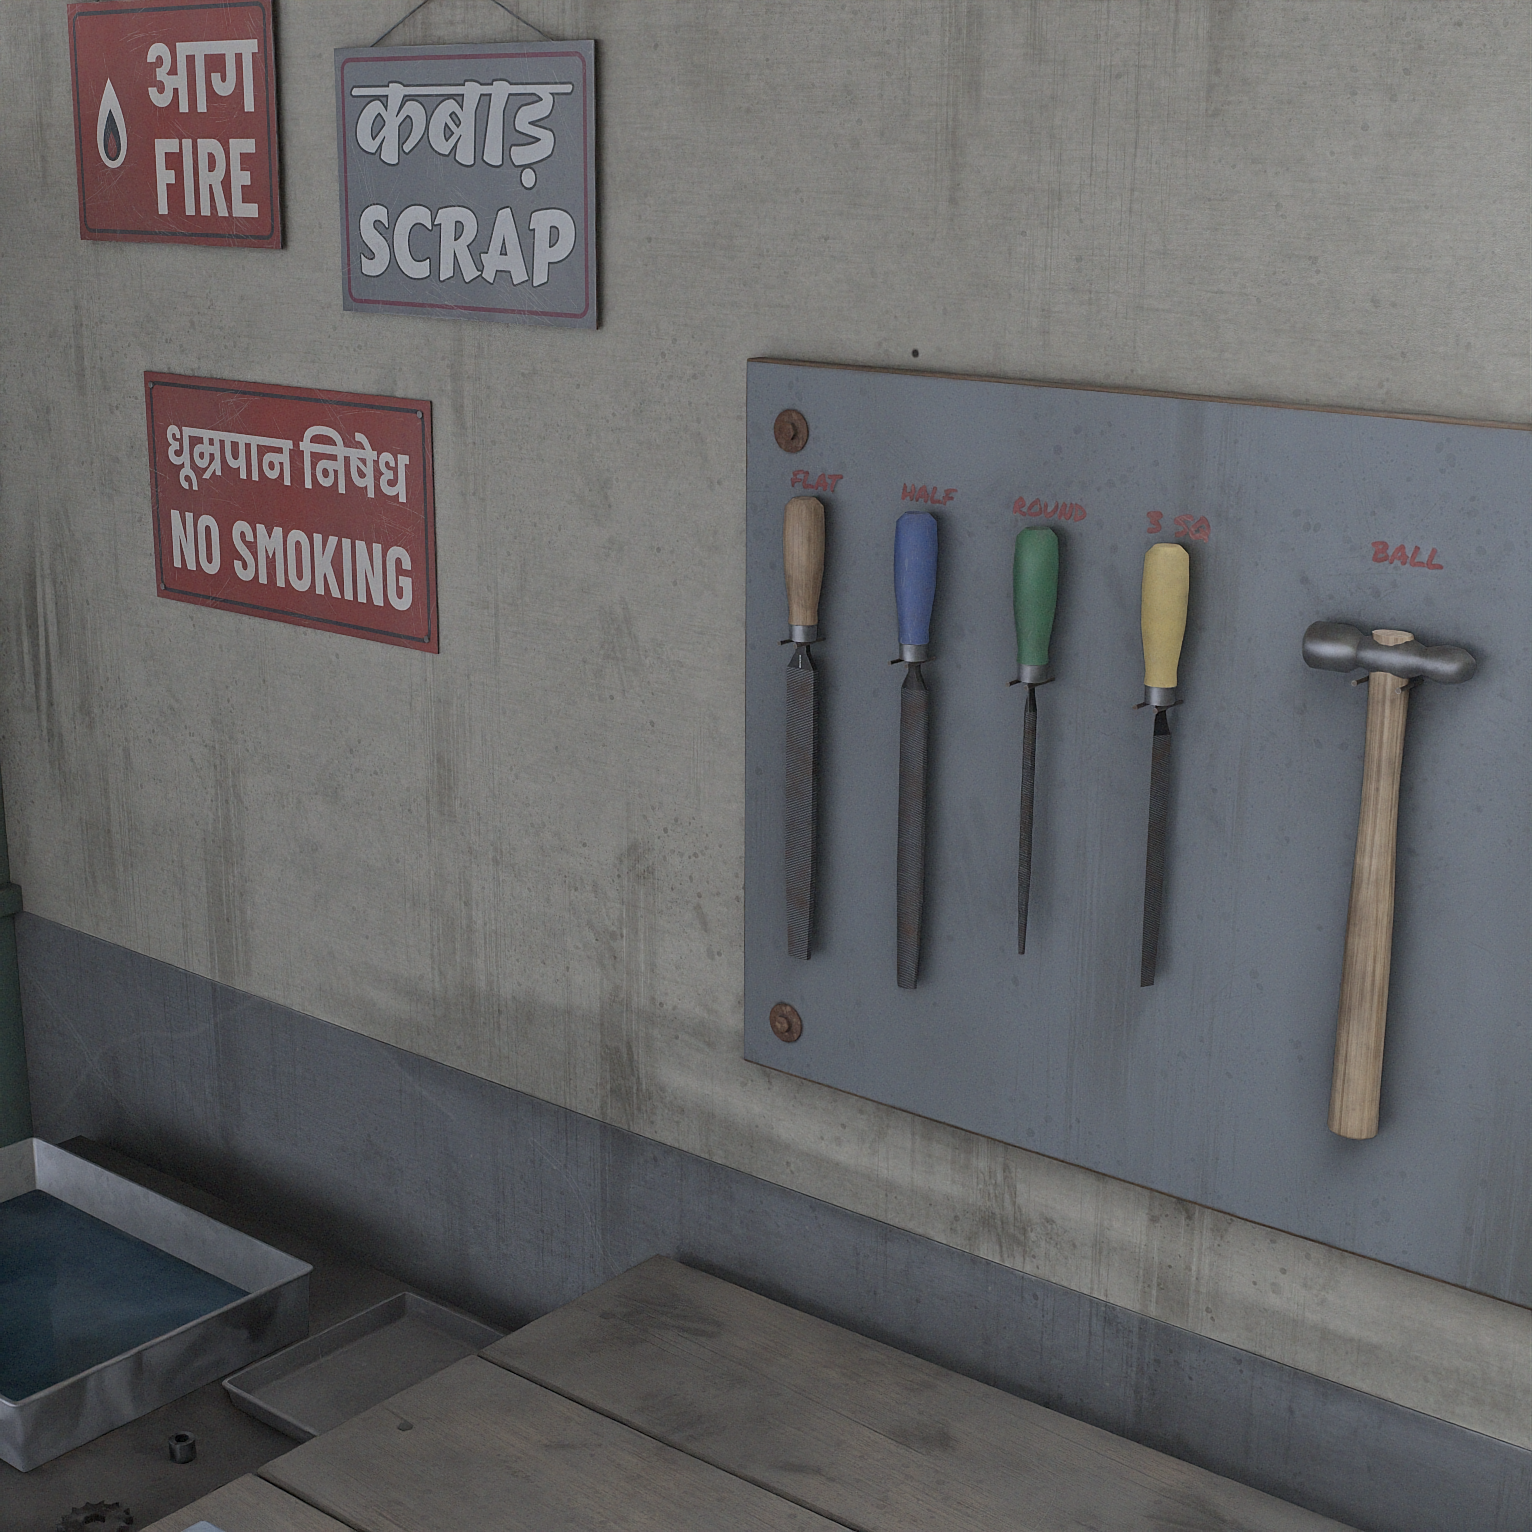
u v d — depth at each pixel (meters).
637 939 1.944
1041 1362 1.762
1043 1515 1.599
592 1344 1.825
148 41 2.094
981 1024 1.706
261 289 2.078
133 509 2.267
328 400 2.047
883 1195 1.828
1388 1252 1.528
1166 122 1.483
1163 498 1.520
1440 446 1.392
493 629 1.977
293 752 2.185
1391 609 1.434
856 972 1.772
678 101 1.732
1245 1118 1.578
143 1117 2.480
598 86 1.779
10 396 2.362
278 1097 2.315
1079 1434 1.700
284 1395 2.006
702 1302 1.892
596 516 1.874
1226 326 1.487
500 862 2.032
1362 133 1.402
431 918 2.107
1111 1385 1.723
